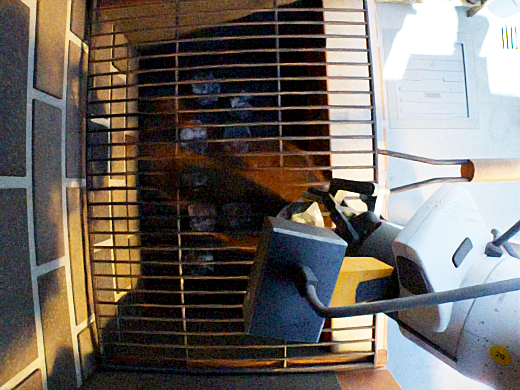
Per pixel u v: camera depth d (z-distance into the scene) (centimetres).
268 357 41.1
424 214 18.2
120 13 47.6
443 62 133.2
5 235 27.1
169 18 50.7
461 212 18.1
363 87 45.1
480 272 17.8
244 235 65.2
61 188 36.8
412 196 132.3
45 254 33.0
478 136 132.4
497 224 132.4
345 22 40.8
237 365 41.7
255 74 65.2
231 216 40.6
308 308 17.6
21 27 29.3
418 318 19.2
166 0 41.7
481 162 38.4
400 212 132.4
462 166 40.7
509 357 15.1
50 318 33.1
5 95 27.4
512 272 17.0
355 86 45.1
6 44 27.4
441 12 132.4
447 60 132.7
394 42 133.2
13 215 28.3
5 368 26.0
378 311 12.1
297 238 17.0
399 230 25.3
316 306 13.3
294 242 17.0
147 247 40.8
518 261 18.1
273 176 40.6
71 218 39.0
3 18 27.0
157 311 64.1
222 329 55.9
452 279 17.7
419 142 132.3
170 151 65.2
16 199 28.8
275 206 40.6
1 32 26.8
